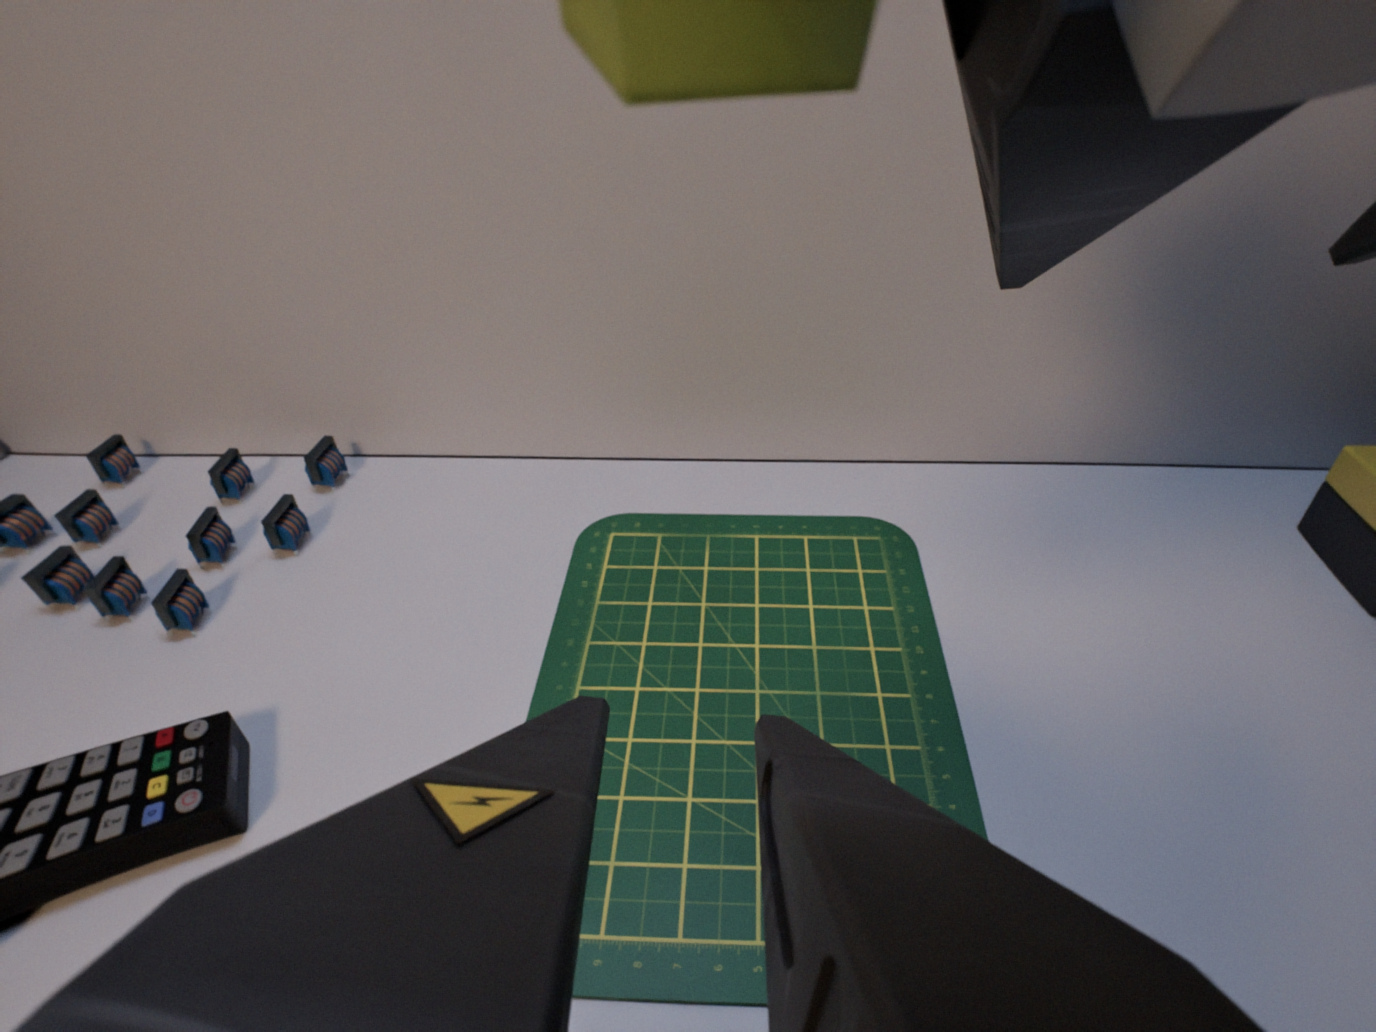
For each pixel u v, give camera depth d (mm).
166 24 335
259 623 369
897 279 395
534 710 326
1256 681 334
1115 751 310
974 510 428
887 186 366
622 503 437
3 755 314
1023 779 301
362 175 370
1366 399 425
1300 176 354
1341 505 380
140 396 454
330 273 403
